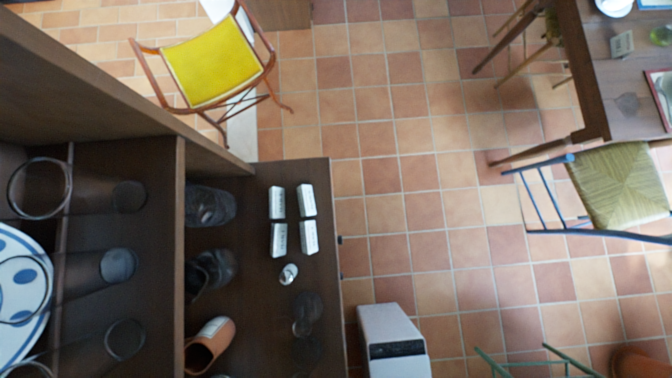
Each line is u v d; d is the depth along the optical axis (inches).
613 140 34.24
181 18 69.87
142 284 12.79
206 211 21.33
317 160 28.32
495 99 66.52
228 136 64.61
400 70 67.66
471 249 60.62
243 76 45.00
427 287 59.26
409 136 64.87
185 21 69.62
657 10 37.35
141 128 12.77
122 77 67.10
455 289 59.31
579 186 45.34
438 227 61.41
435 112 65.89
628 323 58.20
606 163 45.50
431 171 63.49
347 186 62.81
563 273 59.87
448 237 61.13
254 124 65.14
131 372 12.17
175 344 12.41
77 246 13.06
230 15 46.19
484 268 60.00
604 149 46.16
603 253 60.64
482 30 69.67
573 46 40.28
